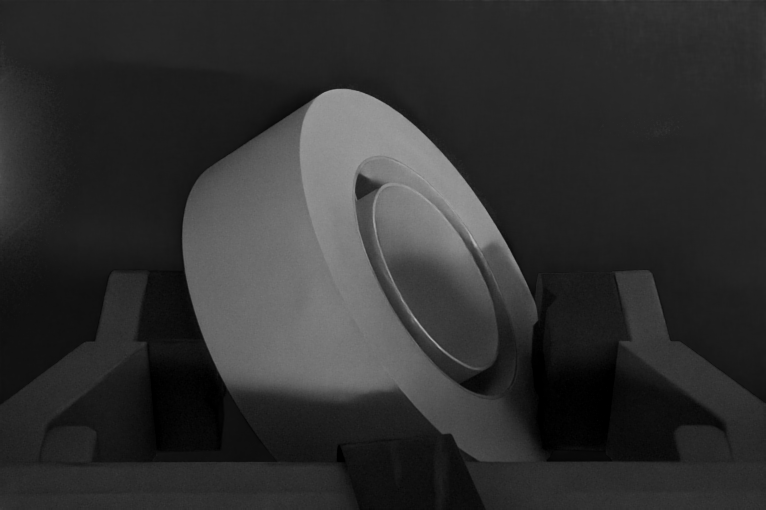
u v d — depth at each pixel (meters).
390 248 0.222
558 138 0.226
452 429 0.189
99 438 0.192
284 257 0.187
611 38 0.218
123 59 0.234
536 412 0.212
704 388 0.188
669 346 0.195
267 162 0.195
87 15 0.232
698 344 0.235
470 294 0.219
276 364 0.187
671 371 0.191
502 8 0.219
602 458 0.247
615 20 0.217
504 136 0.227
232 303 0.190
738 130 0.220
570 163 0.227
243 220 0.192
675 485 0.162
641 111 0.222
